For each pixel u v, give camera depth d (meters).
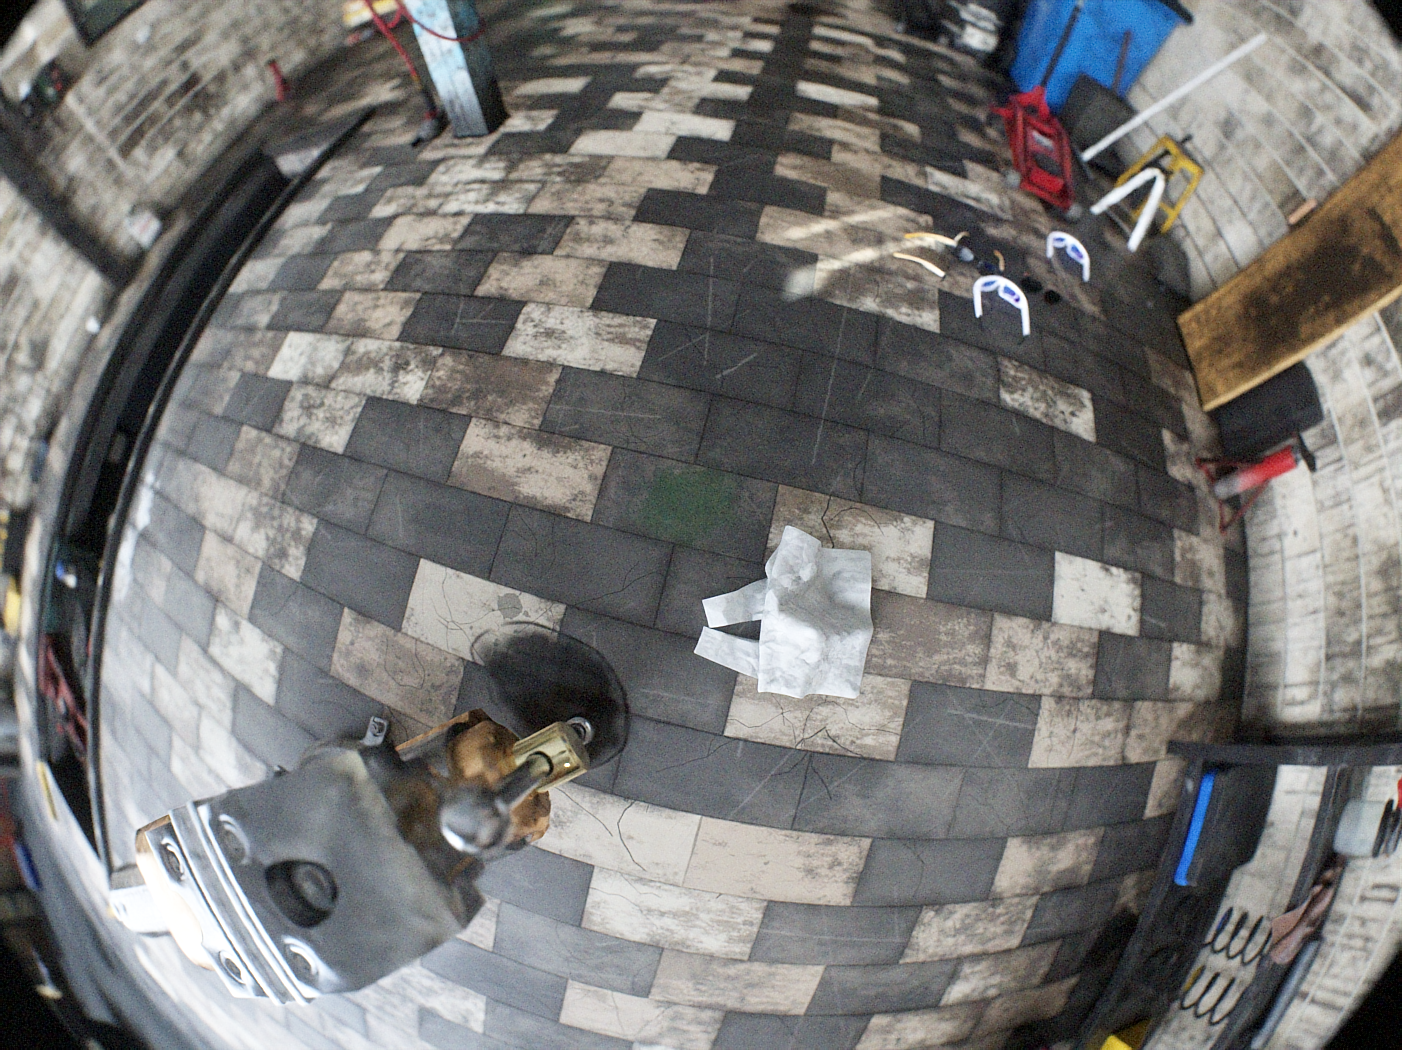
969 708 0.701
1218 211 0.819
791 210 1.027
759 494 0.811
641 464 0.823
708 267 0.960
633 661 0.726
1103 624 0.739
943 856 0.618
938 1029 0.471
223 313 0.973
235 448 0.827
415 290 0.950
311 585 0.741
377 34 1.862
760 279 0.952
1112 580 0.766
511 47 1.440
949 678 0.718
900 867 0.616
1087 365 0.925
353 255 1.003
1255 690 0.622
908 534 0.793
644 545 0.782
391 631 0.724
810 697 0.712
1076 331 0.957
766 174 1.072
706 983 0.544
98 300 1.022
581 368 0.880
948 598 0.760
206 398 0.875
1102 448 0.857
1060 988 0.466
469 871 0.294
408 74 1.434
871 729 0.695
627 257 0.968
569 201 1.032
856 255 0.985
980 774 0.663
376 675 0.699
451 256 0.981
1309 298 0.449
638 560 0.774
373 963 0.163
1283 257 0.513
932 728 0.693
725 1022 0.510
